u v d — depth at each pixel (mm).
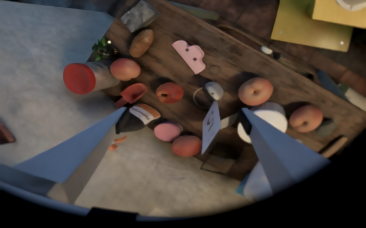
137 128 509
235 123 502
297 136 405
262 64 505
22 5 1160
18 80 601
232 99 523
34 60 749
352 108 349
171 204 316
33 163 62
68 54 909
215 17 1296
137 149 519
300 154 61
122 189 341
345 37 935
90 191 305
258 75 504
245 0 1286
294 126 376
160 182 400
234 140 488
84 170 70
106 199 293
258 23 1228
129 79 643
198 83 577
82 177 66
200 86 573
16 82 587
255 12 1246
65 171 60
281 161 60
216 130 381
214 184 423
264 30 1204
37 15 1136
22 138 392
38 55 793
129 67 616
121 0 1726
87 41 1122
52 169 60
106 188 331
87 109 624
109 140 108
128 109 149
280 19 1152
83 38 1135
